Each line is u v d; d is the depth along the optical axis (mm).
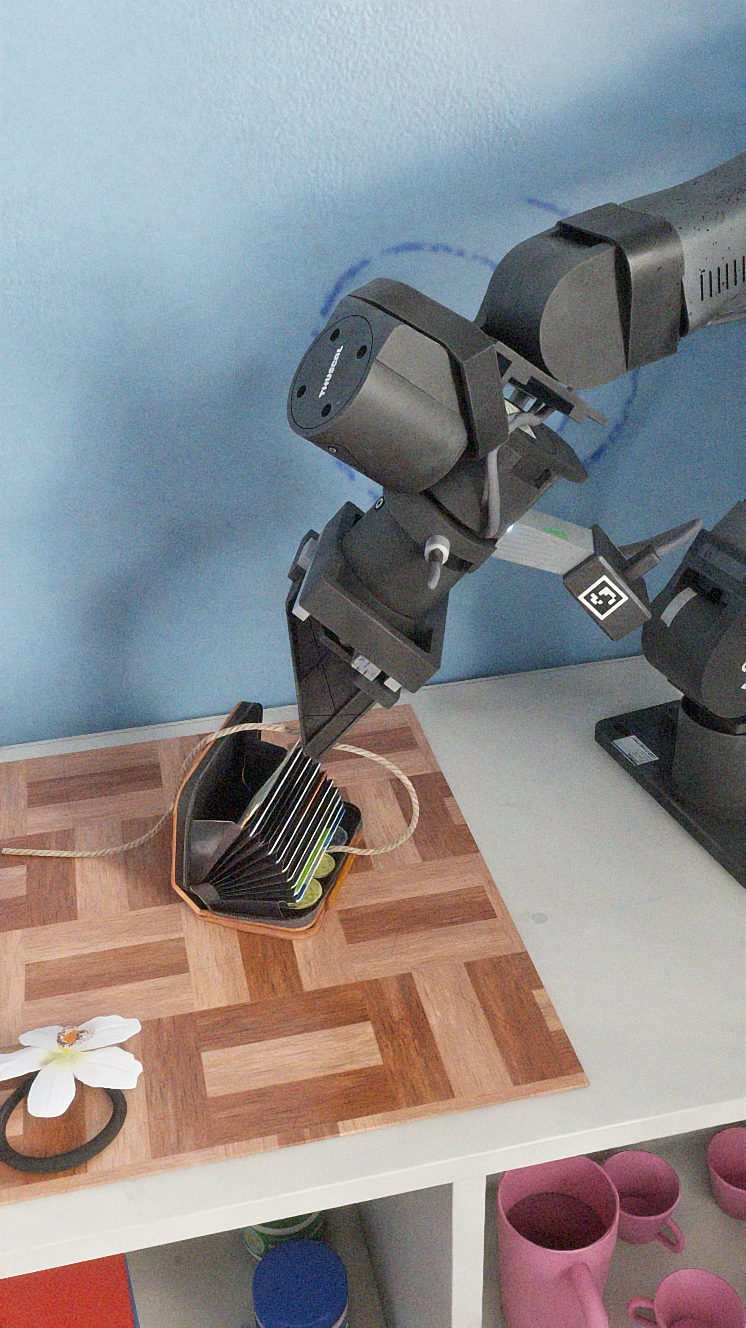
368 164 734
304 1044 622
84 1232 539
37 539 802
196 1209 547
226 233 736
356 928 692
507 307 577
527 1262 817
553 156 755
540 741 846
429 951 675
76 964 674
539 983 653
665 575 921
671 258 556
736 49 748
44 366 750
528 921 697
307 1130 578
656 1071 605
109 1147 573
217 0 676
